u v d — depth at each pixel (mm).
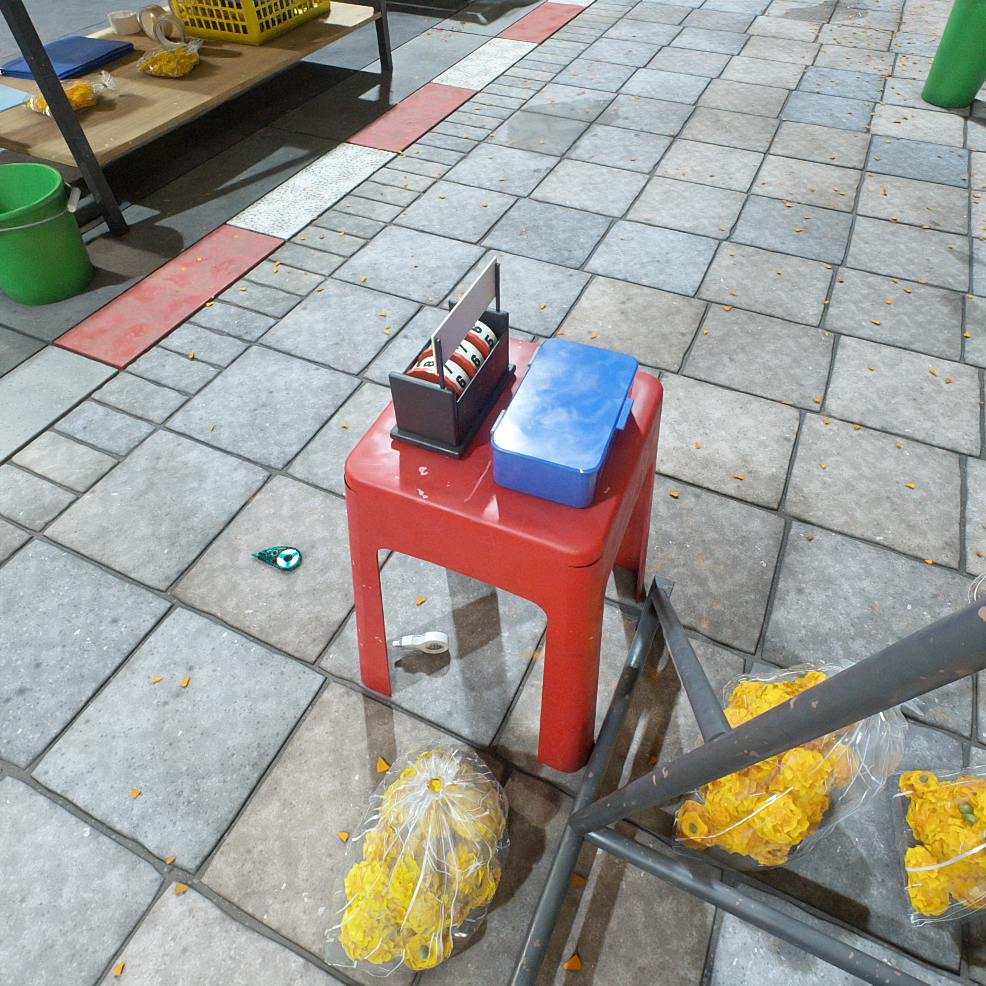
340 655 994
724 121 2268
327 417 1330
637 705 940
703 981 740
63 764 893
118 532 1146
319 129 2243
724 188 1957
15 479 1228
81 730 923
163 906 787
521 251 1734
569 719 777
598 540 580
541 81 2527
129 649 1002
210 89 1955
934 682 284
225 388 1389
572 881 797
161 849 825
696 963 747
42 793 875
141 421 1329
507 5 3173
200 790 870
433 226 1820
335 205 1913
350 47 2792
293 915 780
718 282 1633
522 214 1861
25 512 1177
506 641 1006
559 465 562
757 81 2509
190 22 2235
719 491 1198
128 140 1725
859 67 2601
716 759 442
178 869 816
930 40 2792
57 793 872
